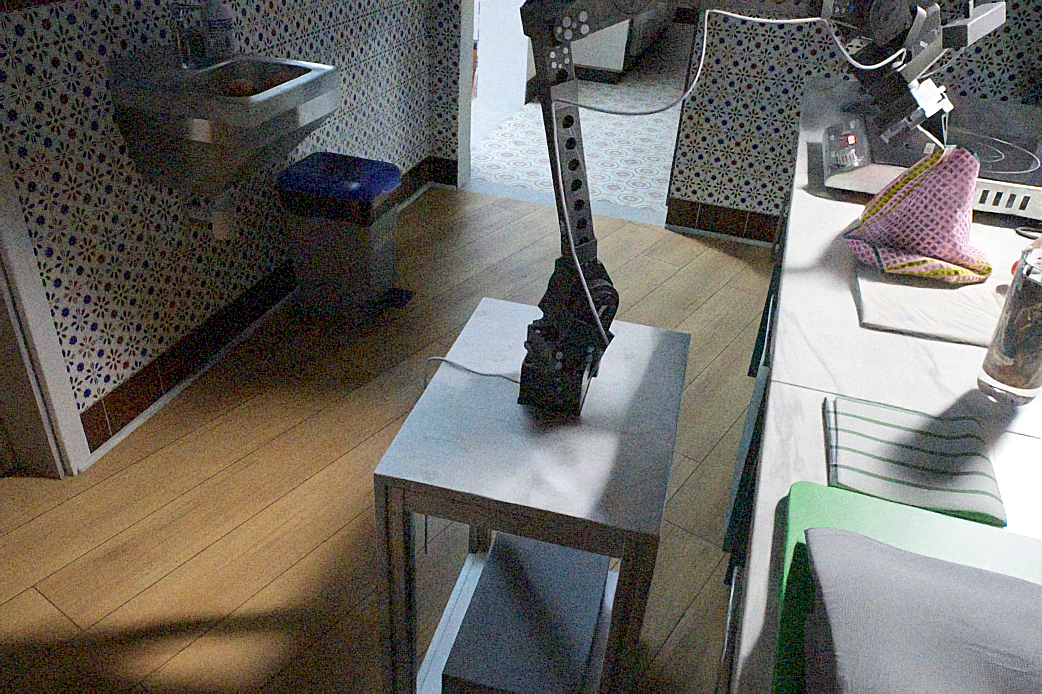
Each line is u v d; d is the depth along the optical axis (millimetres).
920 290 1090
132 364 2117
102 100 1838
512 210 3561
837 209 1333
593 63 5444
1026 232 1300
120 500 1932
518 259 3156
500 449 1061
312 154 2627
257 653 1604
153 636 1621
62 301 1851
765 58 3060
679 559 1884
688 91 909
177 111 1823
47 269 1792
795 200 1356
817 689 533
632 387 1201
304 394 2332
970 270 1138
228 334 2495
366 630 1665
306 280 2633
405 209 3497
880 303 1051
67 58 1724
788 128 3158
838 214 1315
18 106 1637
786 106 3121
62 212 1798
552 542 997
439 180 3726
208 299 2366
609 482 1020
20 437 1943
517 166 4034
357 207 2418
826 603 550
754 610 619
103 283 1960
